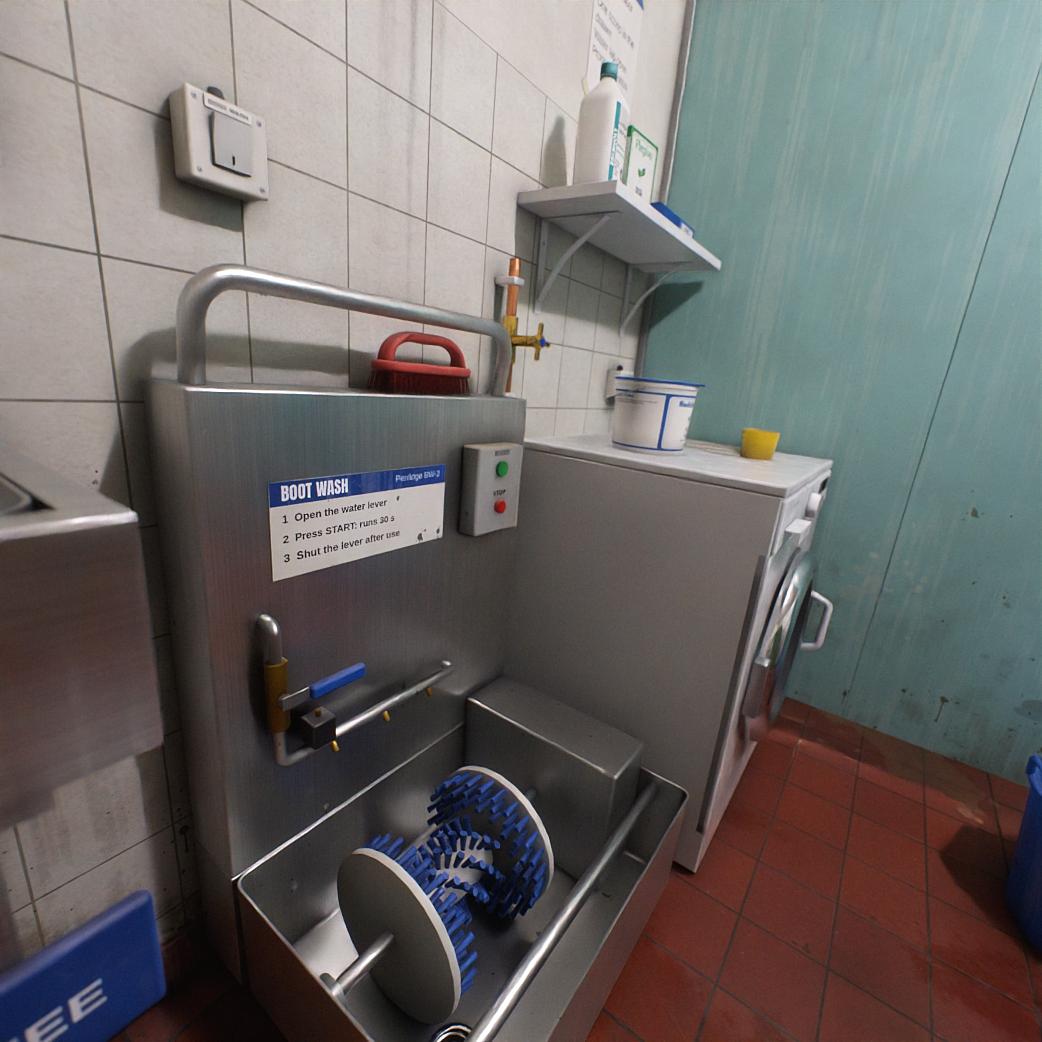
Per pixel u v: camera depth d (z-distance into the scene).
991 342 1.153
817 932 1.010
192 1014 0.794
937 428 1.234
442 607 0.955
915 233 1.193
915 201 1.183
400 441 0.783
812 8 1.225
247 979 0.790
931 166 1.157
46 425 0.548
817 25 1.225
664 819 1.007
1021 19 1.042
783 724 1.649
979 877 1.166
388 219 0.814
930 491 1.263
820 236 1.296
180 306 0.549
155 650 0.687
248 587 0.643
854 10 1.183
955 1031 0.869
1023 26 1.042
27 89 0.482
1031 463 1.152
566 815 0.982
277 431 0.626
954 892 1.124
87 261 0.543
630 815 0.924
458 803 0.913
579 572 1.118
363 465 0.739
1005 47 1.061
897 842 1.239
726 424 1.505
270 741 0.722
